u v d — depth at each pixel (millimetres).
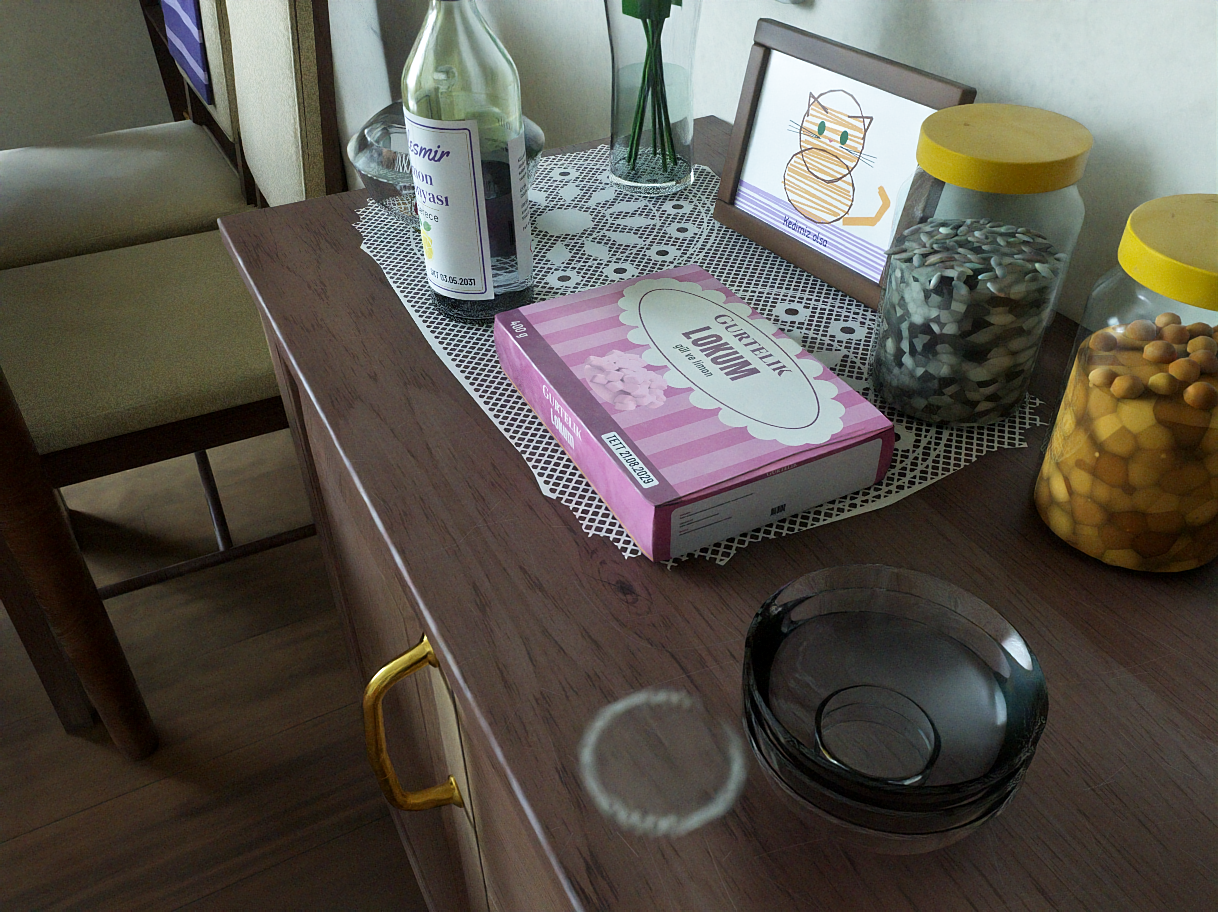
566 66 1216
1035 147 486
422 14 1624
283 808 1325
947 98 591
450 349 642
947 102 592
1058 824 379
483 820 573
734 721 416
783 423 512
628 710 421
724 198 755
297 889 1240
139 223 1583
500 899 604
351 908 1219
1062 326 650
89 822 1317
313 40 1076
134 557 1699
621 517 502
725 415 519
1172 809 383
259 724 1429
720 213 761
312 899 1229
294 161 1153
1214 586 472
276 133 1203
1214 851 371
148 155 1773
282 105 1137
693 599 470
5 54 2721
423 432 574
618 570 485
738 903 357
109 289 1416
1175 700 422
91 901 1235
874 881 362
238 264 751
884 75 624
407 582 484
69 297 1397
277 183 1283
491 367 625
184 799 1340
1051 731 411
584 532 507
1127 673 433
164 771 1374
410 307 682
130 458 1256
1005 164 474
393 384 612
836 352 629
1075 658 440
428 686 651
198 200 1631
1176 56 554
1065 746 405
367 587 756
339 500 750
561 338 579
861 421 513
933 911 354
